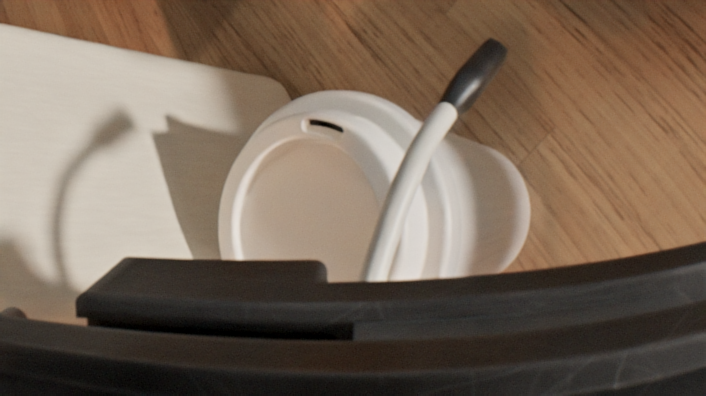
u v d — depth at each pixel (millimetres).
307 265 75
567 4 220
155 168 248
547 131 218
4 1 761
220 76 327
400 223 101
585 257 189
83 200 218
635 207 175
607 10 203
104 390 56
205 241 231
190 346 57
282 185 198
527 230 214
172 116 281
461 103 114
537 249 209
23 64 259
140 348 58
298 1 364
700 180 153
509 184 204
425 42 283
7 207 200
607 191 188
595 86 203
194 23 445
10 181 209
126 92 279
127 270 83
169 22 471
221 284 73
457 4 271
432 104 273
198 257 221
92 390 56
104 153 241
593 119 201
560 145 212
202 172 261
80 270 193
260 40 385
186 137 274
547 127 219
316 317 62
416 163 105
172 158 258
